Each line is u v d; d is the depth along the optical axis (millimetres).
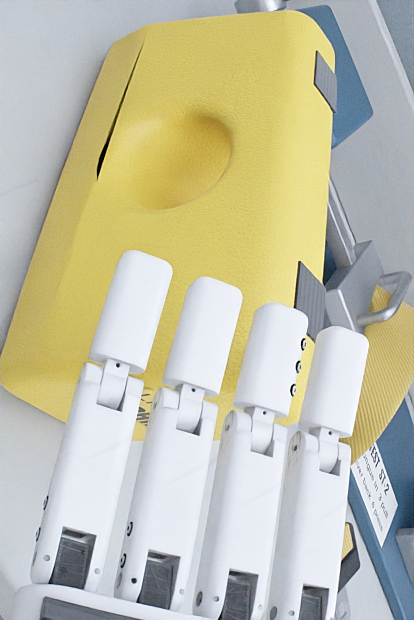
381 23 490
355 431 432
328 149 289
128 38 331
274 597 163
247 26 308
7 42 295
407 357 452
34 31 310
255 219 246
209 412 172
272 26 304
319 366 187
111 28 361
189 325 175
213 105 283
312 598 161
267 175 256
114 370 167
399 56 516
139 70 308
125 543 155
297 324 184
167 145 299
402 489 551
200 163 311
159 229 254
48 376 237
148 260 174
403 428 574
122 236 257
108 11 361
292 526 168
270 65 289
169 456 161
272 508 165
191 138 301
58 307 246
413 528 521
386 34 493
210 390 173
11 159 287
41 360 237
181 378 170
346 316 448
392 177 544
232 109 279
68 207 277
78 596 130
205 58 301
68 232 267
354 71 450
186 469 161
